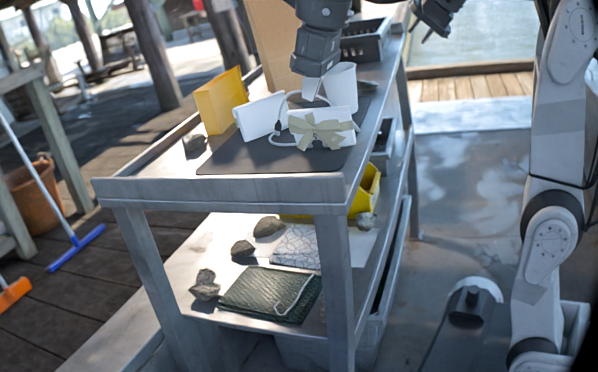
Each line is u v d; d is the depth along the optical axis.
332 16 0.564
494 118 1.948
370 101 0.790
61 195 3.393
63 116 6.621
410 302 1.195
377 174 1.032
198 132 0.988
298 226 1.051
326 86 0.758
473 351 0.724
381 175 1.131
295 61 0.618
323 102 0.873
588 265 0.793
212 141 0.901
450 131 2.065
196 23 10.390
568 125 0.388
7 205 2.455
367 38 1.006
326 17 0.567
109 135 4.603
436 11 0.778
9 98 6.423
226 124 0.944
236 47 3.920
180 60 7.726
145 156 0.916
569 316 0.522
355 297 0.769
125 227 0.849
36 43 9.213
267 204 0.593
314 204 0.544
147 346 0.924
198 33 10.268
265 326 0.805
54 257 2.461
